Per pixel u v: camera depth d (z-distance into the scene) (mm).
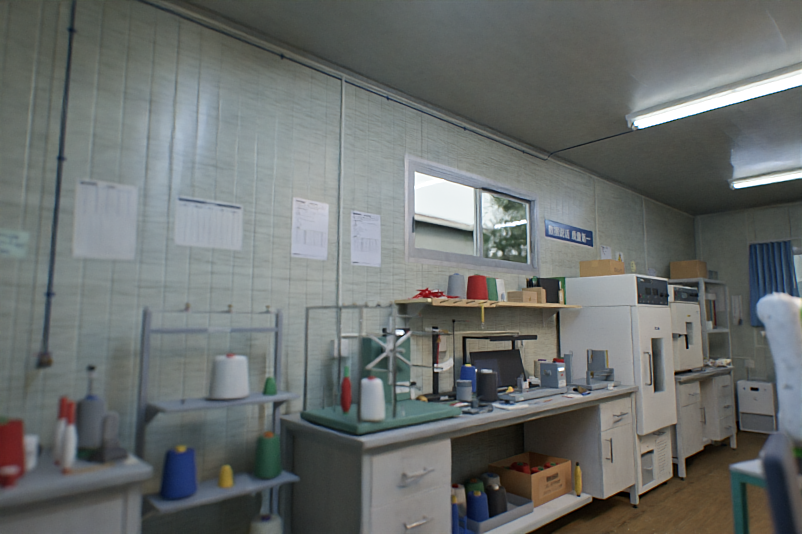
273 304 2381
